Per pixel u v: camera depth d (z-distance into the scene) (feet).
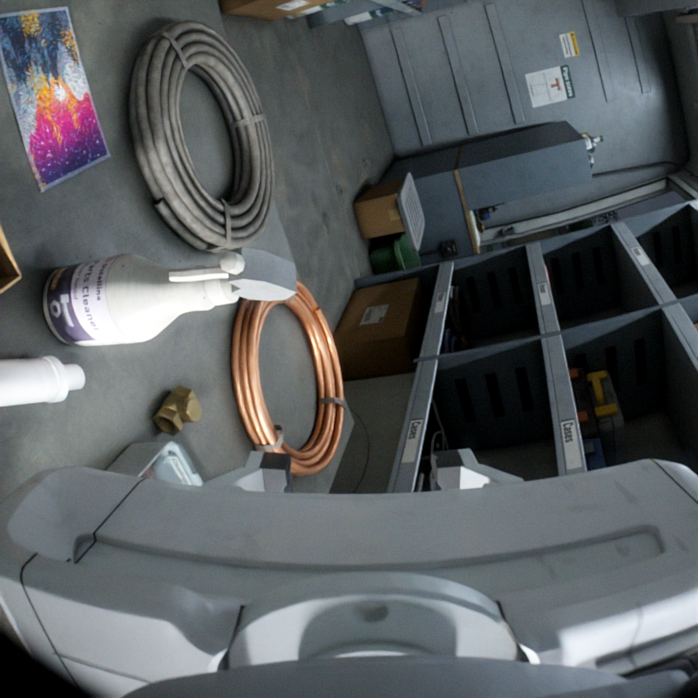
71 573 0.227
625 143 10.987
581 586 0.283
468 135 11.481
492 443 4.929
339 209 7.485
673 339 4.029
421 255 9.600
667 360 4.342
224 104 3.215
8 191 1.536
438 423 4.805
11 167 1.571
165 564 0.311
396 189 8.304
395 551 0.353
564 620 0.248
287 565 0.331
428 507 0.424
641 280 5.141
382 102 11.611
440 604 0.253
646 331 4.446
